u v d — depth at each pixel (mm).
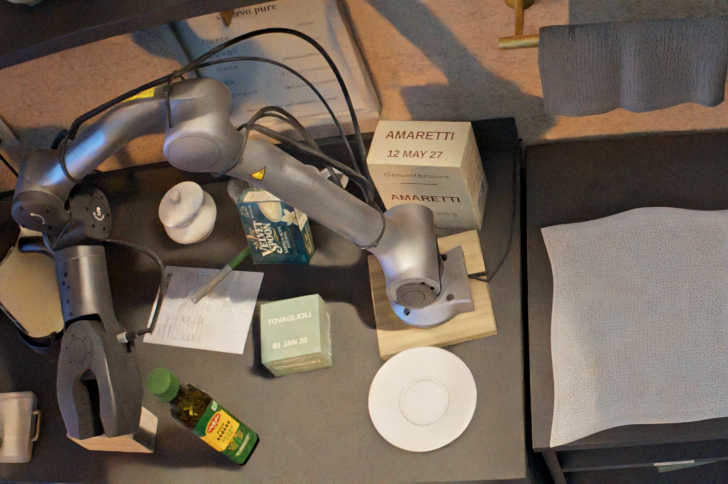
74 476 1046
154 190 1251
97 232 833
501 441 1080
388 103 1171
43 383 1109
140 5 719
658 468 1401
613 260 1185
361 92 1114
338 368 1123
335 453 1072
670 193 1235
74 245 810
